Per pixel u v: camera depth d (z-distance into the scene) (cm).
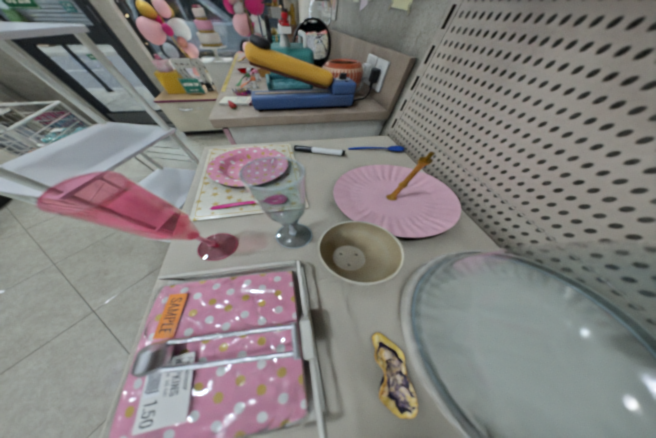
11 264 105.2
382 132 61.3
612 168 15.7
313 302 20.7
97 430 64.9
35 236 117.8
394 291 21.6
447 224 25.6
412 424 14.8
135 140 68.1
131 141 67.6
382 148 41.9
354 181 32.7
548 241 20.7
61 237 117.5
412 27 40.9
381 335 18.6
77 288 96.8
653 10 12.9
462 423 10.5
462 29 25.3
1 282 98.4
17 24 43.7
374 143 44.9
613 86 14.9
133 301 92.9
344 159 40.0
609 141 15.6
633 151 14.6
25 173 54.4
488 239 26.6
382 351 17.4
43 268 103.8
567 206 18.8
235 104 50.6
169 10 135.0
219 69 156.9
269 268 22.9
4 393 70.7
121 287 97.4
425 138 35.9
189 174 103.6
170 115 182.3
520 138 21.4
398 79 45.9
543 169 20.0
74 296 94.2
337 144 44.3
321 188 33.6
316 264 23.8
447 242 26.2
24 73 164.3
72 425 65.6
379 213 27.9
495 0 21.3
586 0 15.4
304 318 14.8
